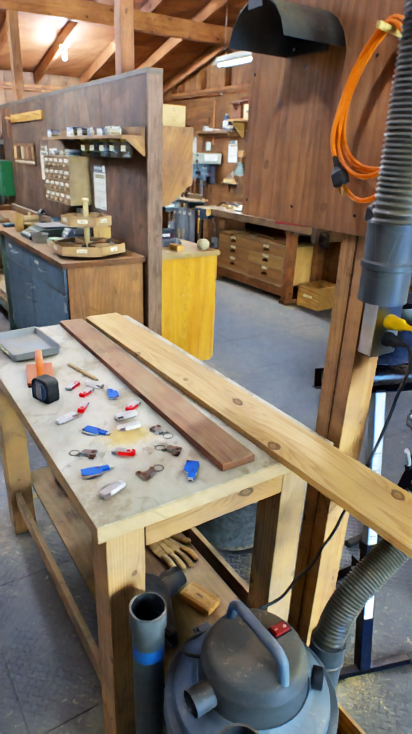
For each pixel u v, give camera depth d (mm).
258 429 1265
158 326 3414
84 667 1602
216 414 1355
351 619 1121
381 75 971
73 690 1531
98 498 1024
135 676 1082
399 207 749
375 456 1450
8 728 1422
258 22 1061
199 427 1265
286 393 3514
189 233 7879
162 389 1460
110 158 3395
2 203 7341
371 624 1559
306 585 1504
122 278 3193
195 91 7288
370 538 1500
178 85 7622
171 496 1037
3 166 5471
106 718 1318
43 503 1949
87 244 3191
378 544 1170
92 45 6349
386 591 1924
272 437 1231
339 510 1387
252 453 1162
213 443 1197
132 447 1205
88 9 5049
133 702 1250
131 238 3348
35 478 2096
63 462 1137
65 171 3699
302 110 1155
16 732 1413
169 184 3153
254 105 1286
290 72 1164
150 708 1105
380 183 760
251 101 1293
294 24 951
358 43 1000
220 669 956
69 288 3030
